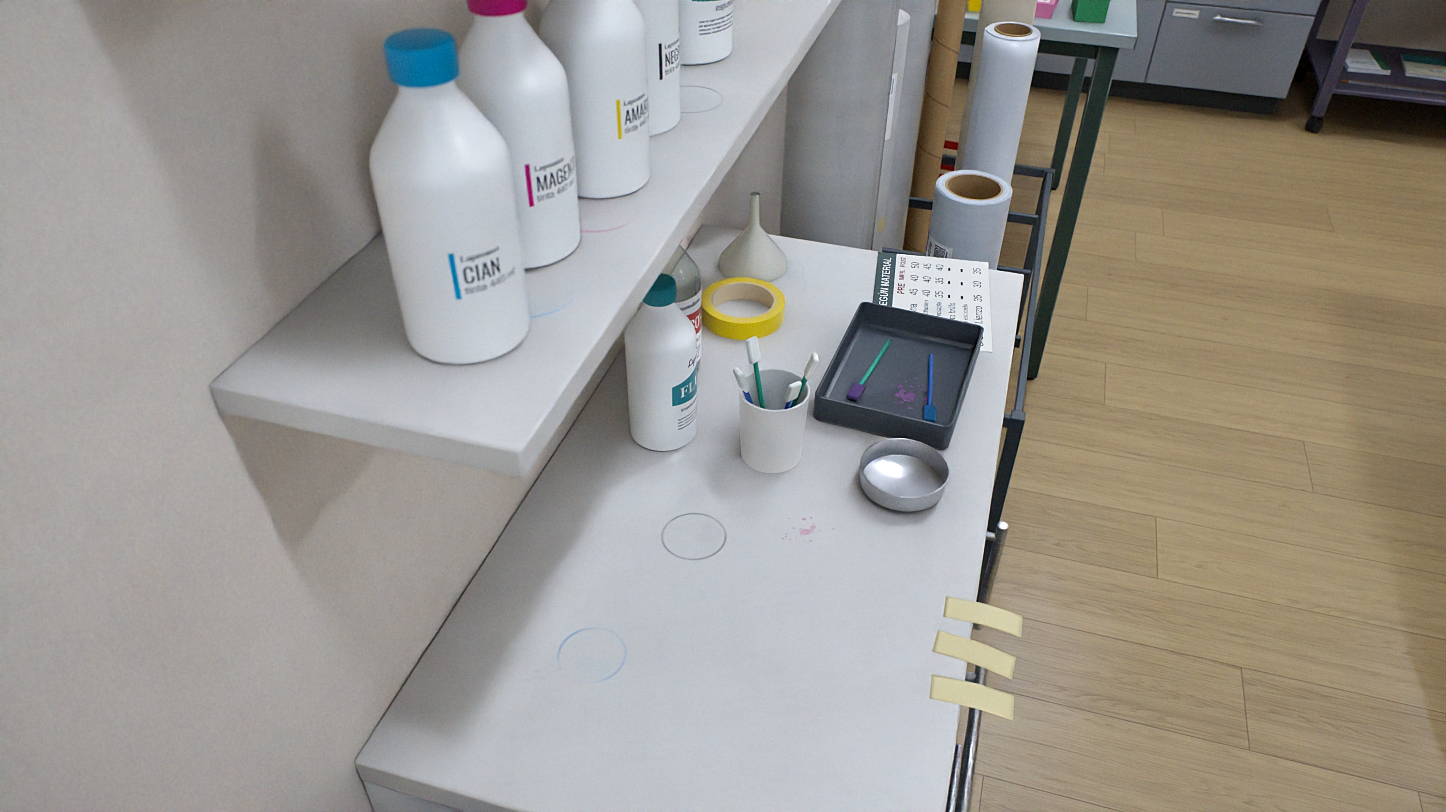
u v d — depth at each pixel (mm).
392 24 679
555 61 622
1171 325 2898
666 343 1014
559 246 672
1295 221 3370
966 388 1162
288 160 607
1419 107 4102
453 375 585
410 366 591
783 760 816
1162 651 2024
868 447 1067
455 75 516
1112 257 3181
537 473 1066
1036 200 3462
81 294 486
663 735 832
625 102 708
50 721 516
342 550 742
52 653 510
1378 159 3734
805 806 786
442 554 895
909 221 2345
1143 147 3789
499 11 586
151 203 515
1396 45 4245
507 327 590
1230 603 2120
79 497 507
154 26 497
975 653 899
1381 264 3167
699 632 913
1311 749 1859
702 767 811
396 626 840
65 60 454
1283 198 3493
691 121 855
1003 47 1552
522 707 851
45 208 459
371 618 800
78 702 532
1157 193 3511
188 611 598
